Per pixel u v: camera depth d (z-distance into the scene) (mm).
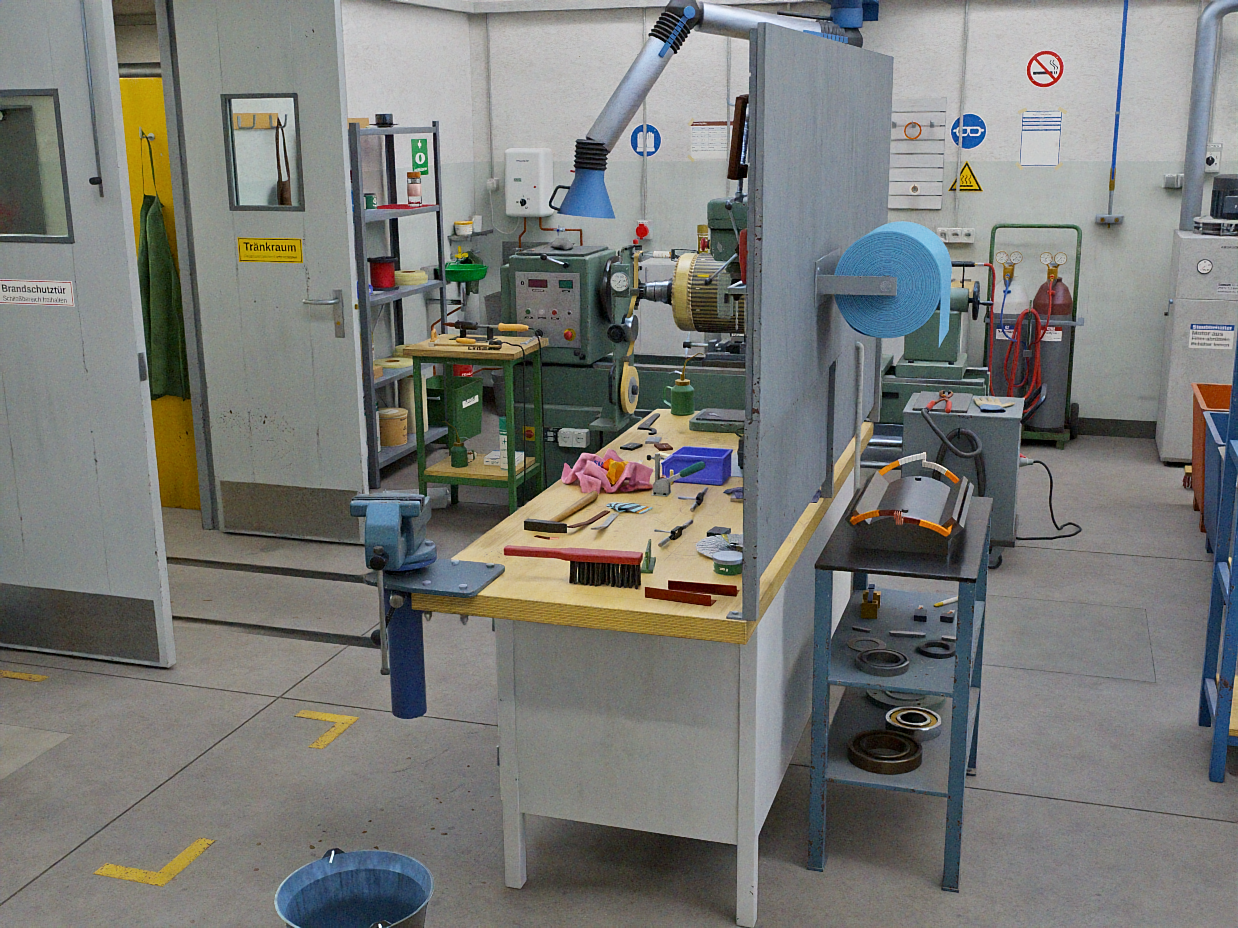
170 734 4114
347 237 5538
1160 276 7410
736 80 7839
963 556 3189
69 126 4184
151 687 4454
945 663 3293
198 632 4924
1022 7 7295
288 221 5601
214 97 5566
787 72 2532
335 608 5148
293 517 5939
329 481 5841
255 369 5818
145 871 3366
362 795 3732
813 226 2903
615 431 6010
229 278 5749
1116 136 7253
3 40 4181
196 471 6404
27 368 4452
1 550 4670
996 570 5487
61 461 4502
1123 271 7460
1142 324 7497
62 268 4317
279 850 3458
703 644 2977
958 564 3134
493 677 4503
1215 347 6802
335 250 5568
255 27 5437
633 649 3031
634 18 7929
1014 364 7260
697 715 3023
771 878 3307
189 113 5618
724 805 3057
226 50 5500
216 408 5925
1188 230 7103
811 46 2744
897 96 7595
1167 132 7229
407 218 7640
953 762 3163
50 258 4322
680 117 7987
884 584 5341
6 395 4504
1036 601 5138
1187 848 3419
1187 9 7062
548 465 6467
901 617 3594
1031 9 7284
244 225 5667
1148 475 6871
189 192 5773
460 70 8171
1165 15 7099
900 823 3554
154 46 8911
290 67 5433
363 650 4742
